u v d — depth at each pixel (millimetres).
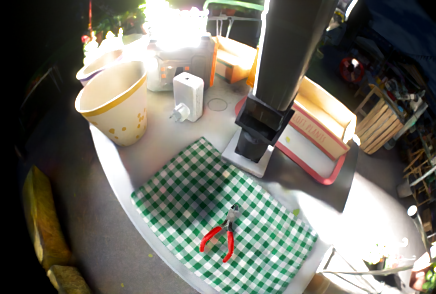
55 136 692
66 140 757
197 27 530
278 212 279
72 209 536
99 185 744
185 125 343
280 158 354
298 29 85
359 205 1166
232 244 222
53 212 351
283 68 134
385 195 1336
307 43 93
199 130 345
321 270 748
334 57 4907
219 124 367
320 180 331
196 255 207
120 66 218
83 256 399
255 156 294
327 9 56
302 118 380
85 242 474
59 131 745
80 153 782
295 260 231
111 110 167
